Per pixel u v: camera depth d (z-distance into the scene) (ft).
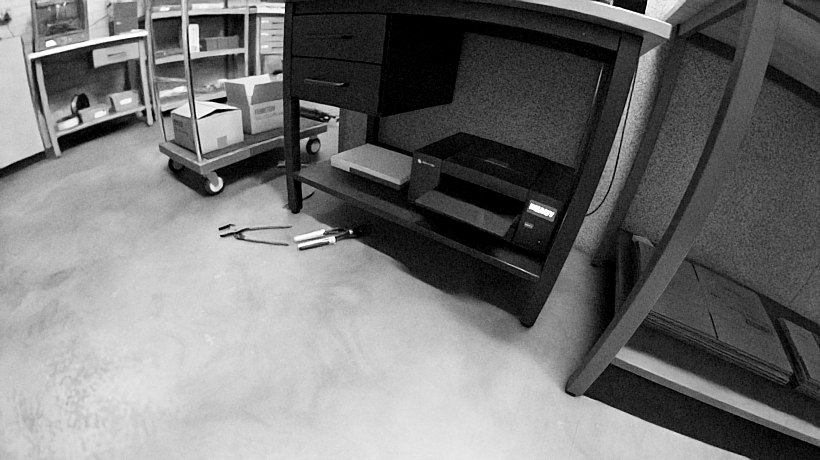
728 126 0.972
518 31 2.918
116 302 2.143
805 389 1.282
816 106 1.475
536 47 3.085
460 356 2.352
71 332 1.740
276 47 8.825
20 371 1.262
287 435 1.651
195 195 3.842
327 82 2.488
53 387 1.319
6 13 2.643
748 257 2.582
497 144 3.367
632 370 1.721
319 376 2.052
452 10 1.878
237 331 2.233
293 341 2.262
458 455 1.689
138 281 2.410
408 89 2.758
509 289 3.075
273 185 4.307
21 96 3.368
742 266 2.659
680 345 1.843
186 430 1.495
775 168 2.091
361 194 3.163
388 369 2.186
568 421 1.907
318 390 1.959
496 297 2.959
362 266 3.110
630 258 2.785
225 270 2.769
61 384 1.369
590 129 3.176
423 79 2.903
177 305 2.303
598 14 1.280
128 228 3.025
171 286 2.461
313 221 3.663
